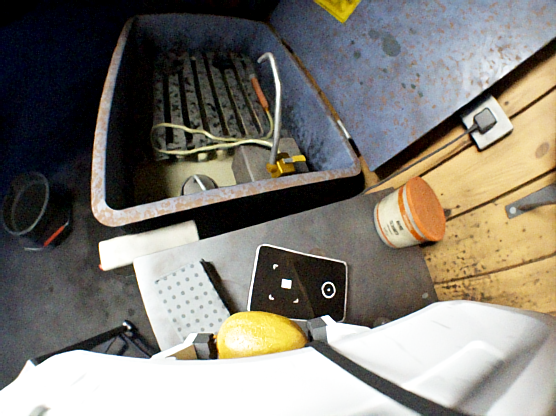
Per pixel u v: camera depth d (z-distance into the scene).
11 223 0.412
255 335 0.089
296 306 0.258
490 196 0.308
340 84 0.461
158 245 0.263
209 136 0.493
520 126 0.219
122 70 0.318
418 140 0.429
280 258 0.275
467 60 0.219
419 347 0.053
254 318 0.099
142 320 0.777
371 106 0.411
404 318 0.077
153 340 0.762
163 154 0.428
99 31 1.198
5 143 0.552
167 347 0.188
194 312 0.201
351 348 0.063
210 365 0.058
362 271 0.350
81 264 0.715
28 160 0.656
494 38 0.164
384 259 0.385
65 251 0.685
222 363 0.060
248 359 0.064
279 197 0.424
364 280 0.345
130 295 0.795
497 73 0.186
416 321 0.070
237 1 0.578
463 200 0.365
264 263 0.263
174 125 0.457
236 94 0.600
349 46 0.403
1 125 0.533
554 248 0.191
